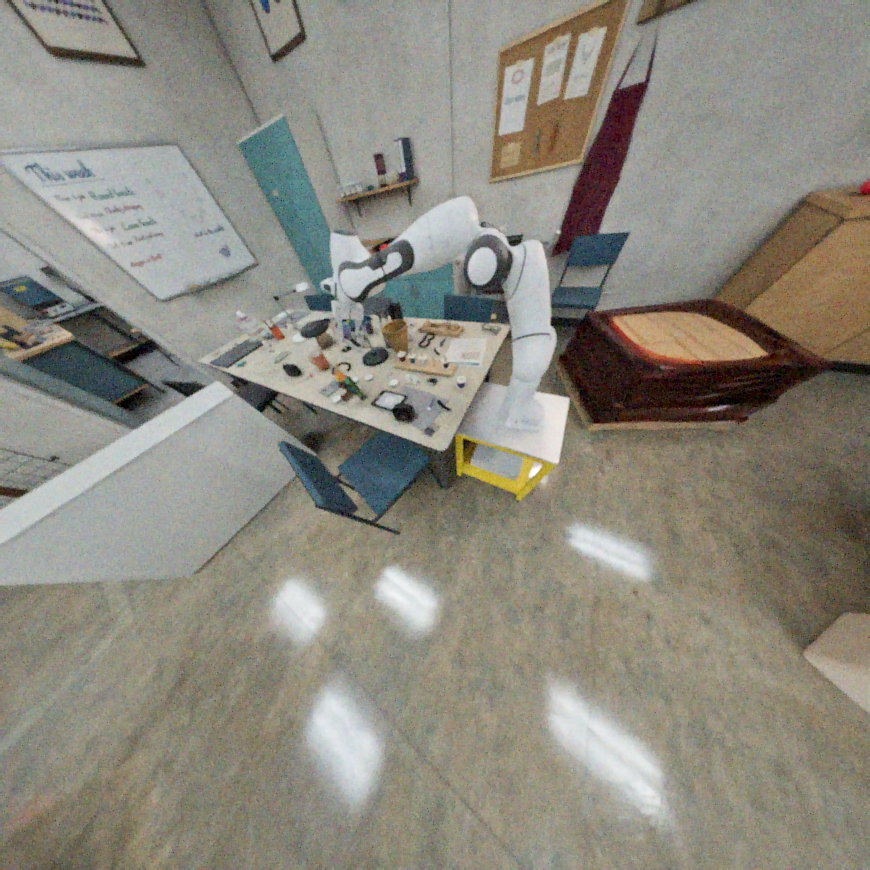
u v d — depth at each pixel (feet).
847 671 2.164
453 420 2.539
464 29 4.170
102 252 5.343
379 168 6.163
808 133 3.511
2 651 3.960
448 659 2.920
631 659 2.651
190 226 6.401
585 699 2.523
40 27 4.077
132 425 6.894
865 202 3.197
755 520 3.290
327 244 7.955
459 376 3.046
